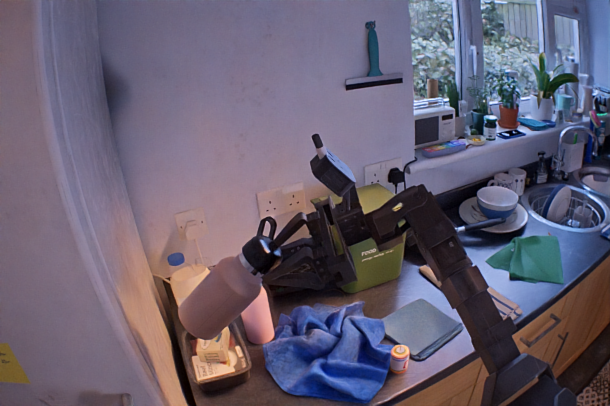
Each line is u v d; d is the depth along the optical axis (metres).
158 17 0.876
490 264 1.147
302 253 0.477
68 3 0.420
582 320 1.286
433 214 0.478
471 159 1.476
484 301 0.429
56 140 0.336
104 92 0.827
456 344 0.879
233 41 0.981
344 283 0.462
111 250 0.531
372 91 1.198
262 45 1.016
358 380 0.810
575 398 0.322
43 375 0.397
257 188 1.159
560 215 1.469
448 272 0.444
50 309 0.379
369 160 1.282
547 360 1.228
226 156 1.088
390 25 1.141
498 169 1.568
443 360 0.840
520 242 1.205
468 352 0.847
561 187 1.452
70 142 0.398
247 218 1.180
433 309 0.994
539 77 1.673
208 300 0.511
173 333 1.155
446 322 0.941
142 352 0.525
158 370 0.593
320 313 1.039
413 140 1.326
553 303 0.971
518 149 1.587
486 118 1.476
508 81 1.674
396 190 1.335
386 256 1.093
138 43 0.880
